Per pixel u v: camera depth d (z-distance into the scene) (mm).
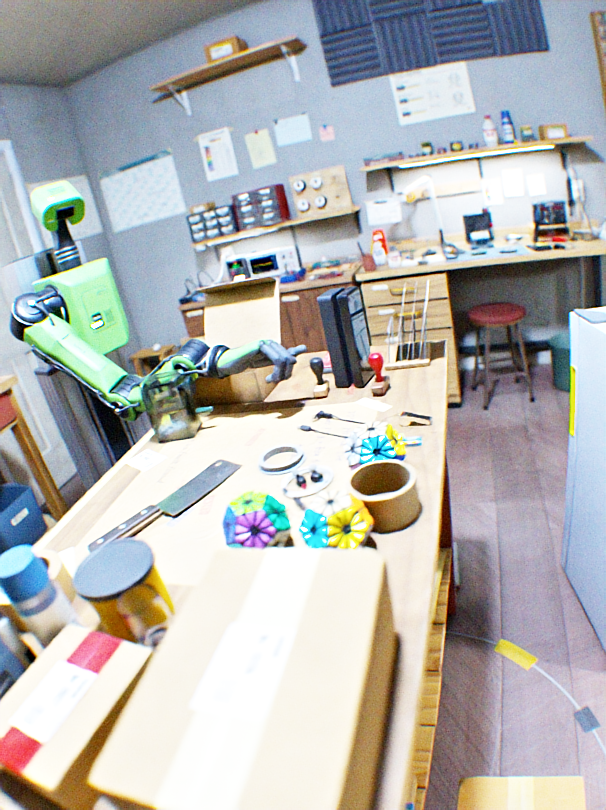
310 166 2742
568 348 2371
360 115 2522
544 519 1705
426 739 841
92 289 1227
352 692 291
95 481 1498
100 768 266
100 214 3255
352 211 2561
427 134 2473
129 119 2868
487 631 1349
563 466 1950
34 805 332
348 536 526
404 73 2341
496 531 1723
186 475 821
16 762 318
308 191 2680
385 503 568
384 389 929
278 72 2513
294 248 2735
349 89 2465
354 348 946
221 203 2997
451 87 2308
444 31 2138
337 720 275
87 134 2987
